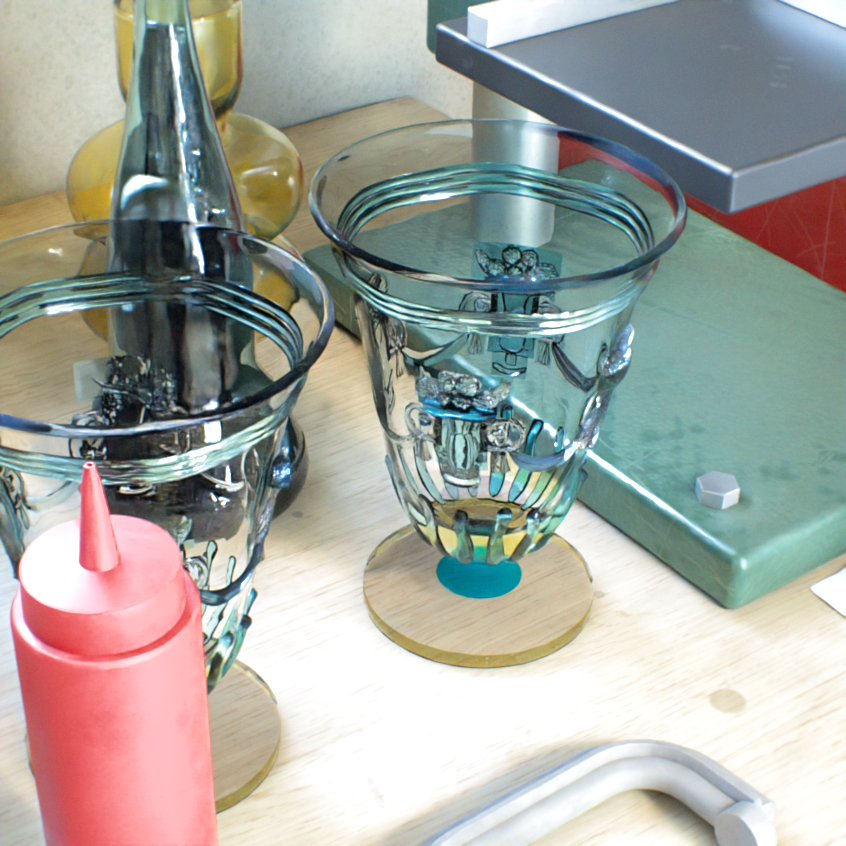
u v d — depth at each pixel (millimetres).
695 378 877
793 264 1077
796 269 974
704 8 854
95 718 503
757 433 837
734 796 650
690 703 724
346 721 712
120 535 516
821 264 1058
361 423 893
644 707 722
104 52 1087
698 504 788
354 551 805
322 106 1207
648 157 736
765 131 733
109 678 495
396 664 741
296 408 903
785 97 764
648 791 681
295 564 796
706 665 744
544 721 714
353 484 849
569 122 771
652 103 754
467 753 698
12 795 672
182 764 526
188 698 517
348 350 951
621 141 747
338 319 967
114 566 503
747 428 840
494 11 800
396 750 698
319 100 1204
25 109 1072
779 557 771
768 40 821
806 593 785
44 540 514
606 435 833
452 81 1267
